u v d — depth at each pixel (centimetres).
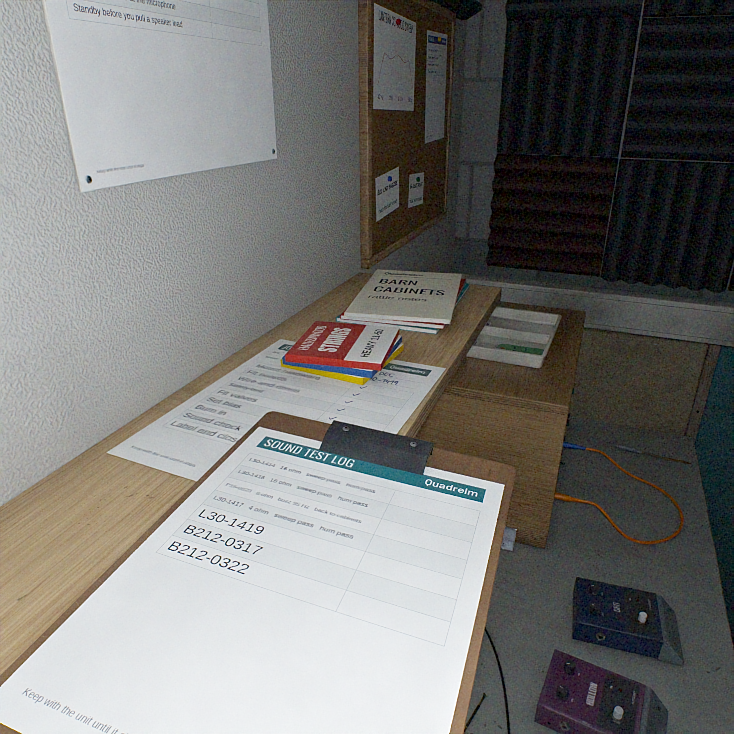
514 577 107.0
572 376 110.6
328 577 35.5
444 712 28.0
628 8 122.6
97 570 36.4
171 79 51.0
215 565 35.9
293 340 71.7
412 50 104.2
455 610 33.6
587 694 80.3
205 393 58.5
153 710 27.3
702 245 134.6
